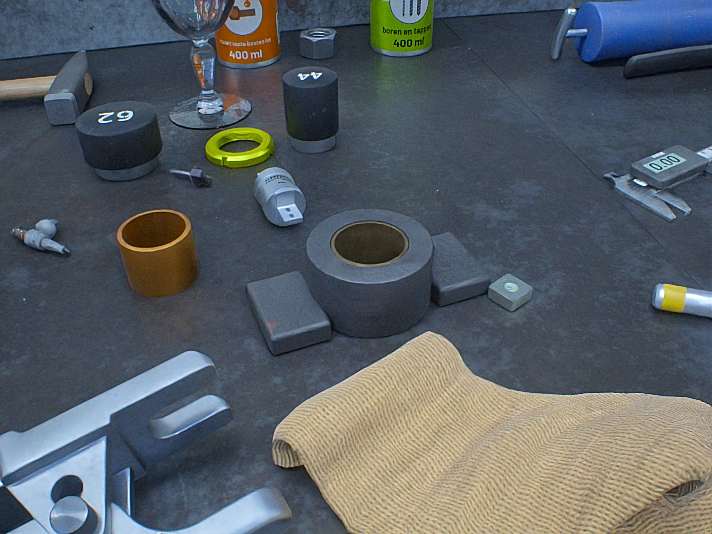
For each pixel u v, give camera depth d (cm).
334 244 38.1
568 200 48.8
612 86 64.8
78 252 44.5
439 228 46.2
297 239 45.3
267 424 33.2
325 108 52.2
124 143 49.3
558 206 48.2
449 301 39.7
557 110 60.6
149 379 27.1
